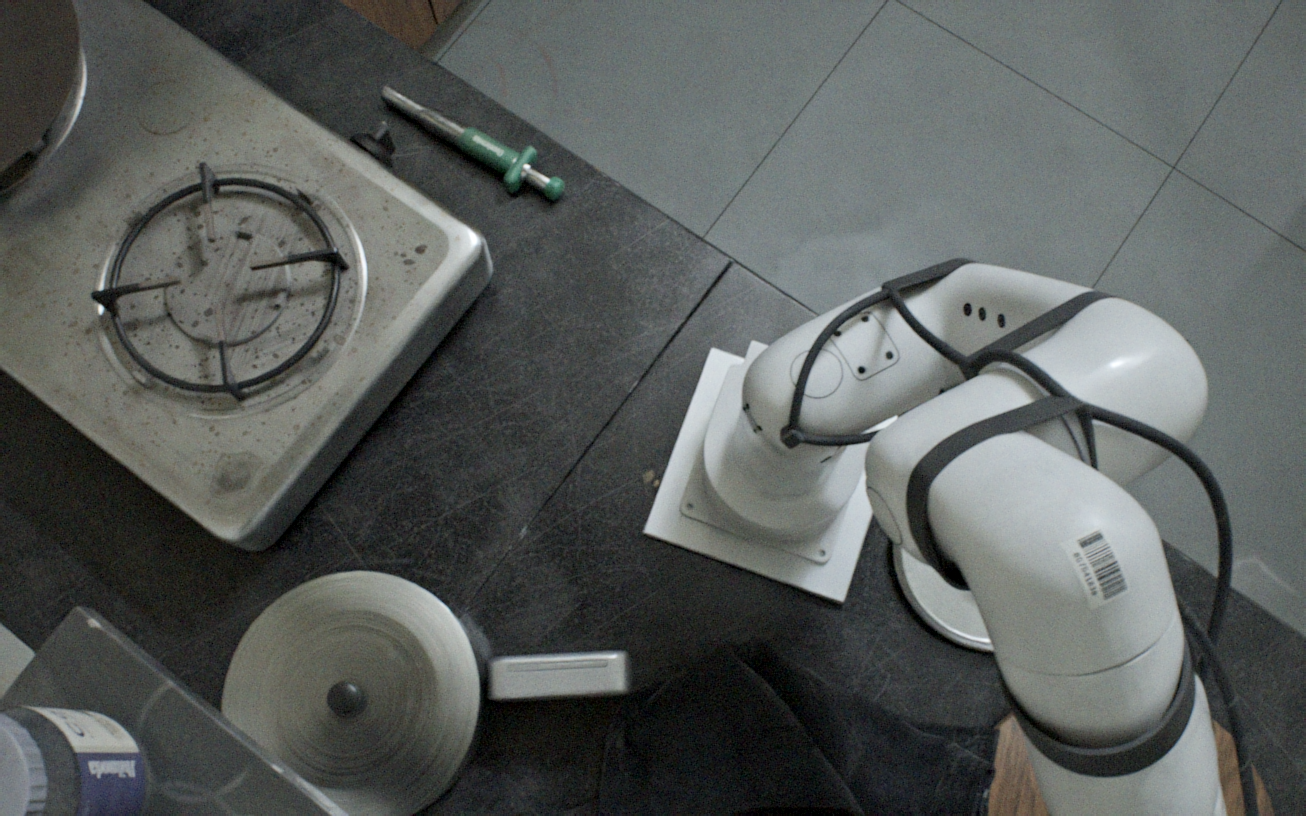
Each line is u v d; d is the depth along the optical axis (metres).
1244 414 1.902
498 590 1.016
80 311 0.990
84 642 0.629
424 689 0.928
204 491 0.949
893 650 0.996
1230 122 2.032
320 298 0.989
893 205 2.005
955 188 2.011
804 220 2.002
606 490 1.036
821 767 0.925
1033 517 0.498
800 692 0.960
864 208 2.005
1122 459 0.575
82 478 1.048
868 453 0.600
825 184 2.018
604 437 1.048
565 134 2.052
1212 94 2.046
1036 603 0.493
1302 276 1.959
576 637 1.004
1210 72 2.057
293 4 1.165
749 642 0.976
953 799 0.922
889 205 2.006
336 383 0.970
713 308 1.076
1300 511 1.860
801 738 0.934
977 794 0.906
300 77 1.144
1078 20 2.087
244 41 1.155
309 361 0.975
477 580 1.018
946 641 0.997
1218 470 1.880
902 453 0.575
